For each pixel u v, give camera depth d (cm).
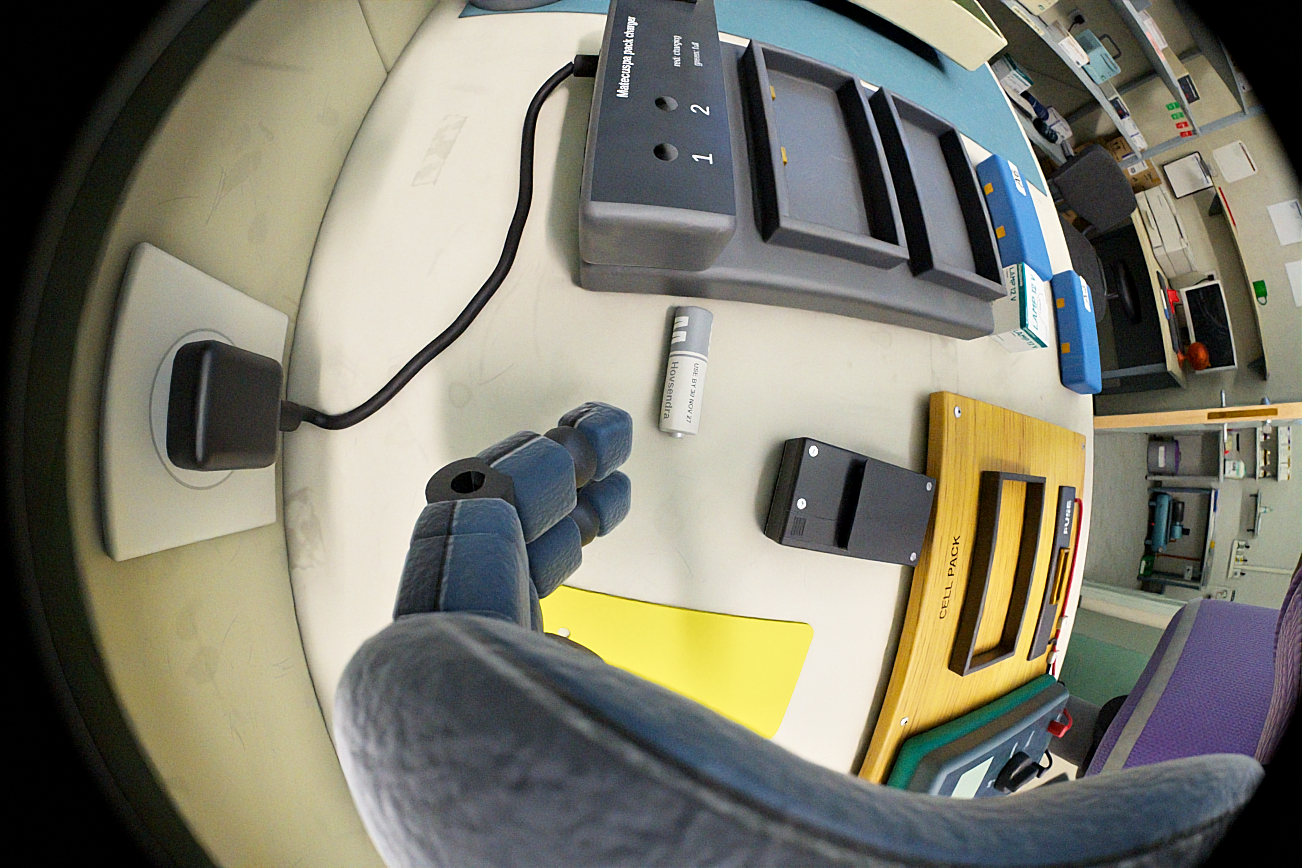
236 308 7.7
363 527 13.1
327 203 12.3
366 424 13.2
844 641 17.5
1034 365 21.7
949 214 16.2
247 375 7.2
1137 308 99.5
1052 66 69.6
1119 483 178.8
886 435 18.1
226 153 5.1
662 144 9.6
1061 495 19.5
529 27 14.5
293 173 9.2
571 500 8.1
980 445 17.7
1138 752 12.5
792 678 16.7
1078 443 20.8
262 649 9.0
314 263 12.5
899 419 18.4
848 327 17.8
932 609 16.8
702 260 11.9
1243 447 101.1
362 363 13.2
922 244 14.4
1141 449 196.8
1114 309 128.5
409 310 13.7
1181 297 78.2
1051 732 15.5
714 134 10.0
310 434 12.6
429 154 13.7
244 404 7.1
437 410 13.9
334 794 9.9
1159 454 188.3
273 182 8.2
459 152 14.0
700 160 9.8
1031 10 39.9
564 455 7.7
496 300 14.5
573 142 15.2
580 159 15.2
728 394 16.4
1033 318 17.5
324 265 12.6
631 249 11.1
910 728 16.7
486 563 5.0
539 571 7.9
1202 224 55.9
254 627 8.8
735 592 16.3
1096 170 70.3
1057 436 19.9
